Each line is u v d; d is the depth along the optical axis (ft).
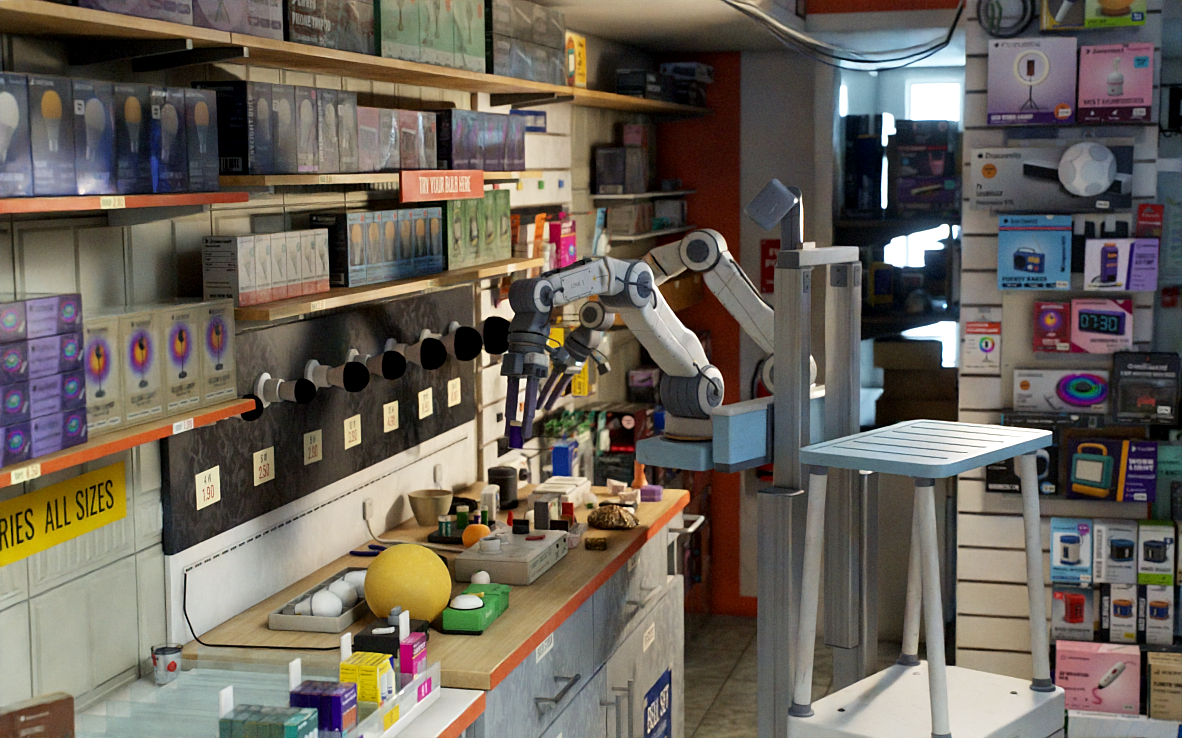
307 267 10.165
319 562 11.392
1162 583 15.260
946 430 11.775
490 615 9.924
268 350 10.550
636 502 13.242
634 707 12.465
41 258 8.271
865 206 20.950
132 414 8.113
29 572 8.254
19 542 8.135
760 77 20.822
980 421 16.466
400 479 12.798
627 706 12.251
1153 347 24.254
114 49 8.398
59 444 7.446
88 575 8.755
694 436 11.679
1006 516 16.504
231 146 9.168
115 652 8.998
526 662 9.806
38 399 7.280
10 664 8.102
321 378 11.073
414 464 13.077
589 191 18.168
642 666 12.694
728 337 21.255
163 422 8.245
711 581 21.529
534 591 10.728
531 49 13.801
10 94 7.175
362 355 11.747
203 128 8.728
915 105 24.992
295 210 11.059
